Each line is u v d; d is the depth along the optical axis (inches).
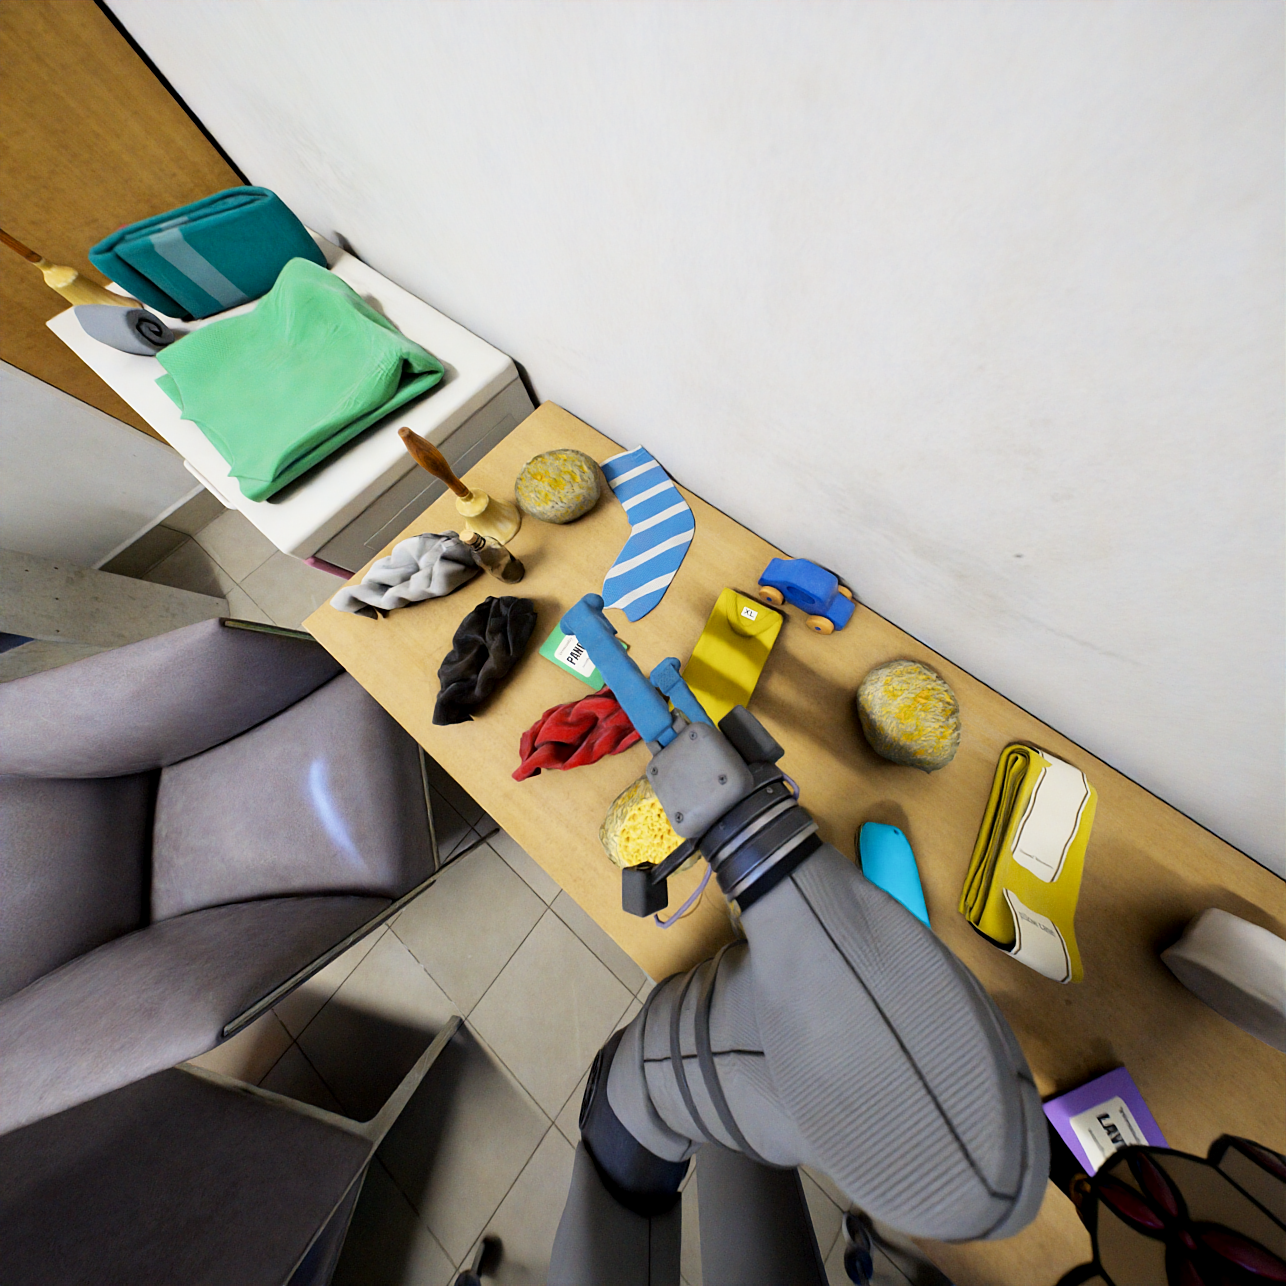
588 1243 8.01
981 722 14.80
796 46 5.76
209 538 57.03
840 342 8.77
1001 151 5.33
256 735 29.93
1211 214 4.71
